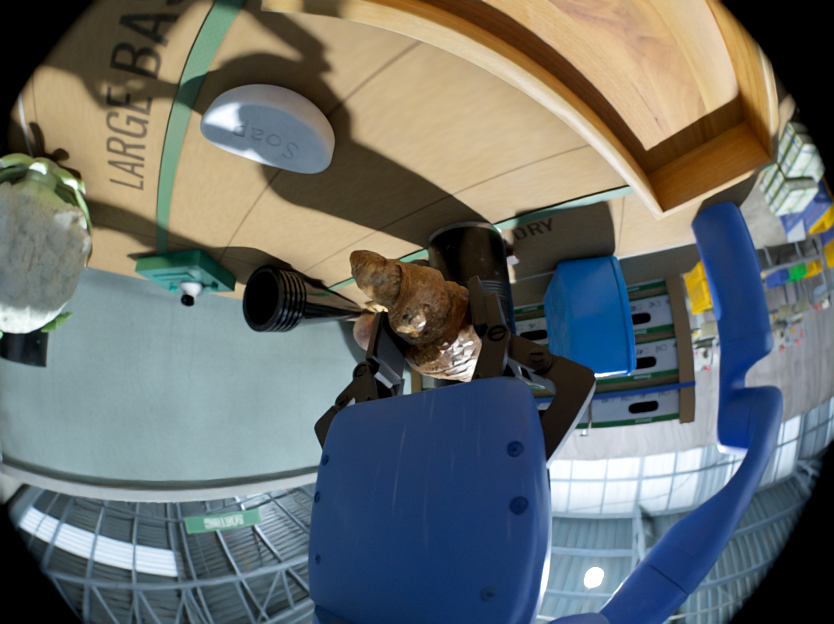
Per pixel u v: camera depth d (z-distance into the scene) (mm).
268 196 217
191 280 333
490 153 178
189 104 95
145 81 61
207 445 464
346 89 121
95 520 1585
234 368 565
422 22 53
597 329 318
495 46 66
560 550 2830
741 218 123
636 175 112
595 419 537
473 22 70
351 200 239
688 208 179
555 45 72
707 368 1731
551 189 212
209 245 289
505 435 75
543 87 75
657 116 88
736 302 136
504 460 69
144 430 351
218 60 76
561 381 90
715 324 1569
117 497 232
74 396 222
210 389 505
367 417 110
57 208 62
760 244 945
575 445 3893
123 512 2561
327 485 93
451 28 56
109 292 330
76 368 240
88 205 130
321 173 198
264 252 331
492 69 72
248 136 120
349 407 122
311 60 96
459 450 78
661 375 435
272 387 636
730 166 66
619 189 188
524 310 727
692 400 355
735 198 119
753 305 111
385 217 272
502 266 276
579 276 343
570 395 84
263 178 192
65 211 71
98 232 180
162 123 100
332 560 66
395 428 98
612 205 218
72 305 245
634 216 228
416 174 206
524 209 251
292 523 4851
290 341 704
